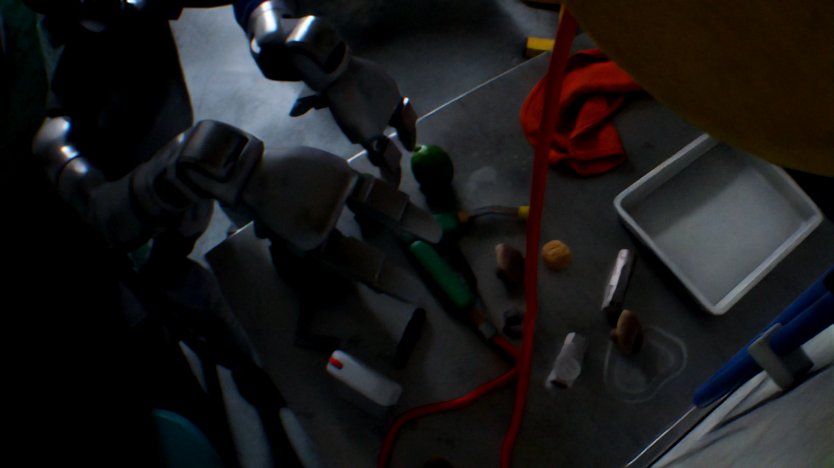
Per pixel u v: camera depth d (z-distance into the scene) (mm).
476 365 831
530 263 696
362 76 682
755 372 526
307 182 503
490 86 1002
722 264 984
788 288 1002
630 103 1059
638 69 312
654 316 926
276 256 775
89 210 522
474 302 839
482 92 994
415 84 2002
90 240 850
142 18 645
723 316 954
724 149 1068
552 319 884
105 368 1214
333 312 802
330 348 779
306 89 700
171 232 904
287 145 1800
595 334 892
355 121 679
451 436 786
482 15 2179
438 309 846
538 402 835
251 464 1434
